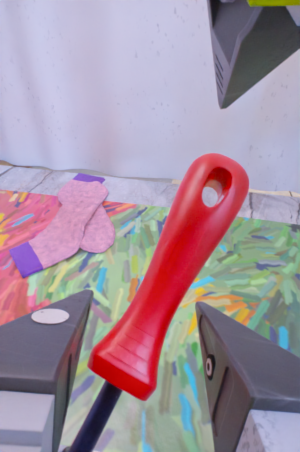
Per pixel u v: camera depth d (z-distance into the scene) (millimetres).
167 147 528
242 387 72
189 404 251
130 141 525
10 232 431
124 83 462
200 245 119
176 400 254
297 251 407
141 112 490
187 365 278
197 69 435
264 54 85
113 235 420
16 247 394
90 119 523
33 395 63
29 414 59
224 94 112
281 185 530
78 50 455
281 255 400
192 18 400
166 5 395
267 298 342
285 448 60
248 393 68
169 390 260
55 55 466
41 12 429
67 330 84
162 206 492
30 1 419
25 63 475
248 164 517
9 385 62
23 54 467
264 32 73
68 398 86
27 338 76
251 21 69
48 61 470
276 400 67
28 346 73
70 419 241
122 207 487
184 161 536
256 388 68
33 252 386
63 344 76
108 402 103
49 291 346
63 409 83
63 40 452
